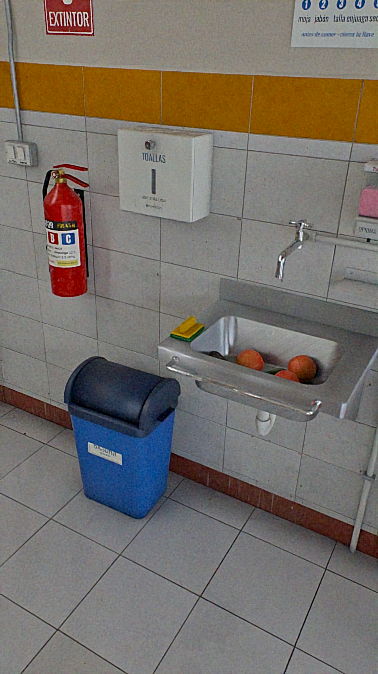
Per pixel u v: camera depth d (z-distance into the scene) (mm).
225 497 2227
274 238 1699
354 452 1857
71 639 1681
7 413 2699
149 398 1866
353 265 1608
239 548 2001
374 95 1412
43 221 2161
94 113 1850
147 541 2017
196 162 1611
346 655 1664
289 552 1995
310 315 1724
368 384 1733
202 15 1557
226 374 1468
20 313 2450
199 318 1728
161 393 1912
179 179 1634
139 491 2030
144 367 2197
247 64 1546
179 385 2038
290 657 1654
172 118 1714
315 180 1568
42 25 1829
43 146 2014
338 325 1690
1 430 2577
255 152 1623
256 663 1632
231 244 1782
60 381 2497
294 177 1594
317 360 1658
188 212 1663
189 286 1931
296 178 1593
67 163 1989
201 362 1495
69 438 2537
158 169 1657
